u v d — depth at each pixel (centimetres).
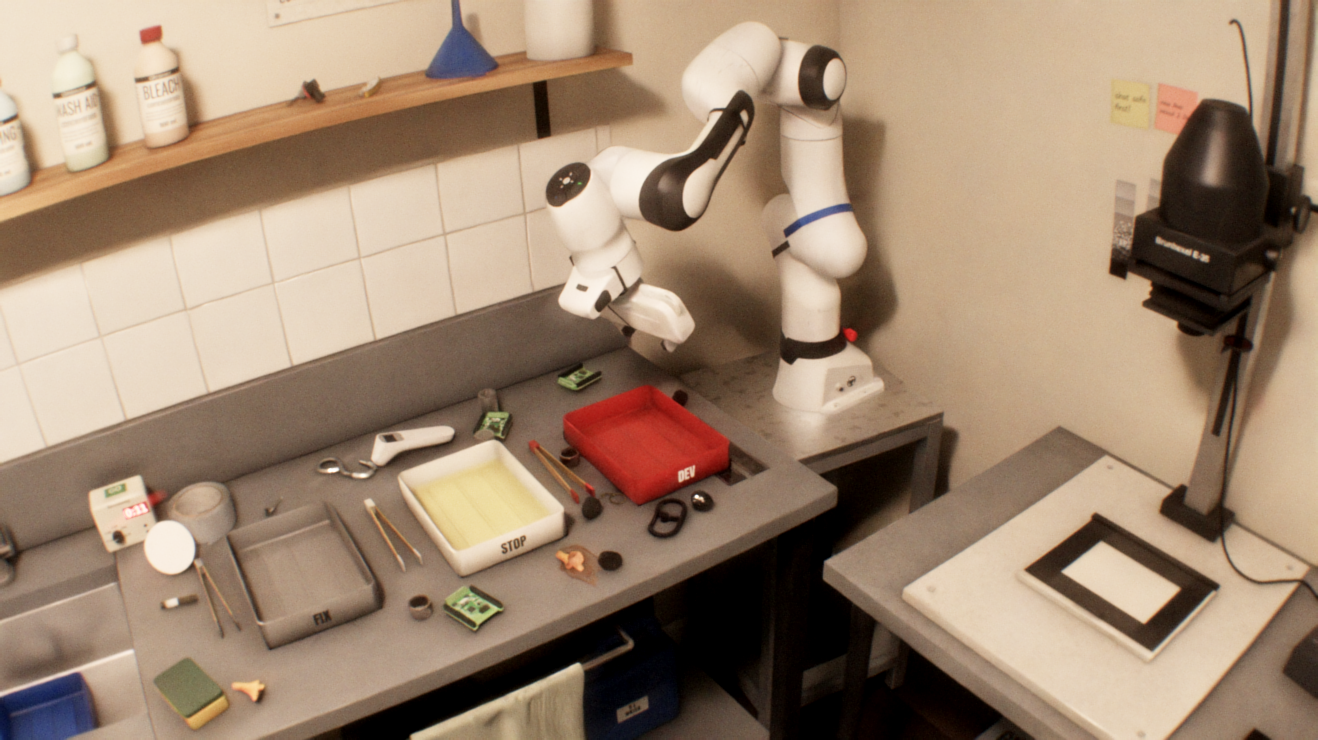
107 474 137.6
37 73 112.4
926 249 191.7
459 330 167.1
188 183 132.8
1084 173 152.7
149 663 111.3
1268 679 108.8
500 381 175.7
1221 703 107.0
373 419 163.5
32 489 130.1
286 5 131.1
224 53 128.7
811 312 176.4
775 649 162.7
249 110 133.3
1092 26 141.3
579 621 123.9
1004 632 123.4
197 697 102.6
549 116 164.2
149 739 99.1
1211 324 102.6
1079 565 132.3
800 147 162.8
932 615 129.6
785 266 177.9
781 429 178.8
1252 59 117.7
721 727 184.9
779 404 186.8
